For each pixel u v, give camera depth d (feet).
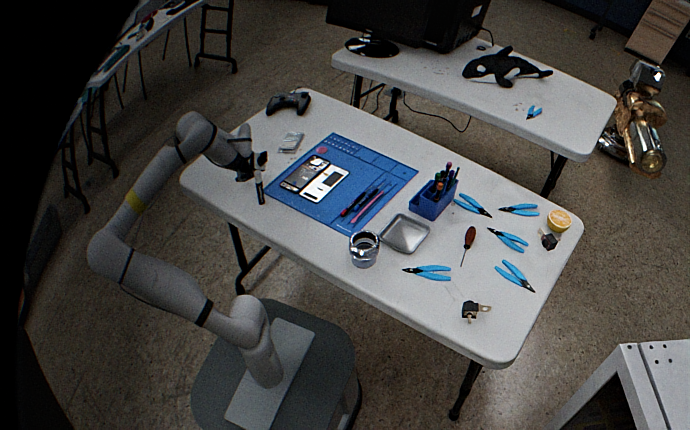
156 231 3.818
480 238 3.807
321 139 3.481
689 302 7.796
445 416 4.991
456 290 3.460
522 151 7.785
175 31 4.907
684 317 7.556
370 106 6.664
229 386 3.082
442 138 7.050
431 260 3.476
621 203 8.287
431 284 3.378
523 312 3.656
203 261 4.139
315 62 6.579
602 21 12.124
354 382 4.032
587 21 13.062
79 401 2.446
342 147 3.548
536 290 3.820
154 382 3.279
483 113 4.749
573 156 5.120
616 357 2.983
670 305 7.537
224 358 3.146
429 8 3.934
